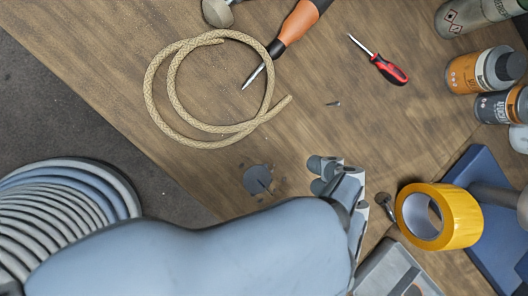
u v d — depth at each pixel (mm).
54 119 1073
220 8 309
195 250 107
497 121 468
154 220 109
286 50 384
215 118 367
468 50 474
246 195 392
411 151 464
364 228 214
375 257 448
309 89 400
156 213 1221
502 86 409
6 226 632
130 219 109
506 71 385
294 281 127
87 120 1105
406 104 451
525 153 521
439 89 466
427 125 468
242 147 382
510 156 533
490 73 399
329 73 406
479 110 483
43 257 647
